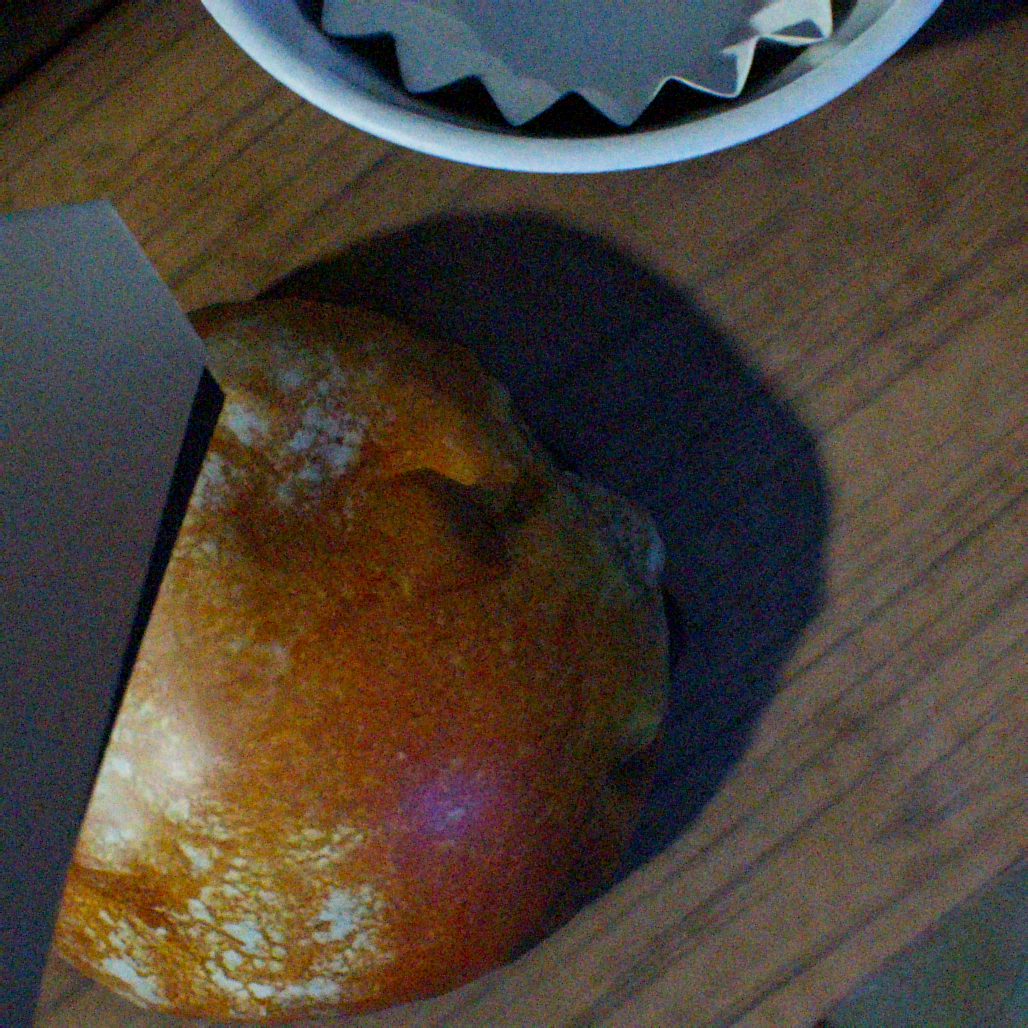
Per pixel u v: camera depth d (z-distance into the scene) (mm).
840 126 286
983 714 276
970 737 276
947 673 277
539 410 287
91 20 305
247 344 243
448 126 214
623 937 279
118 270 62
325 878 229
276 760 224
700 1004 276
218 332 246
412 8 258
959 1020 1041
